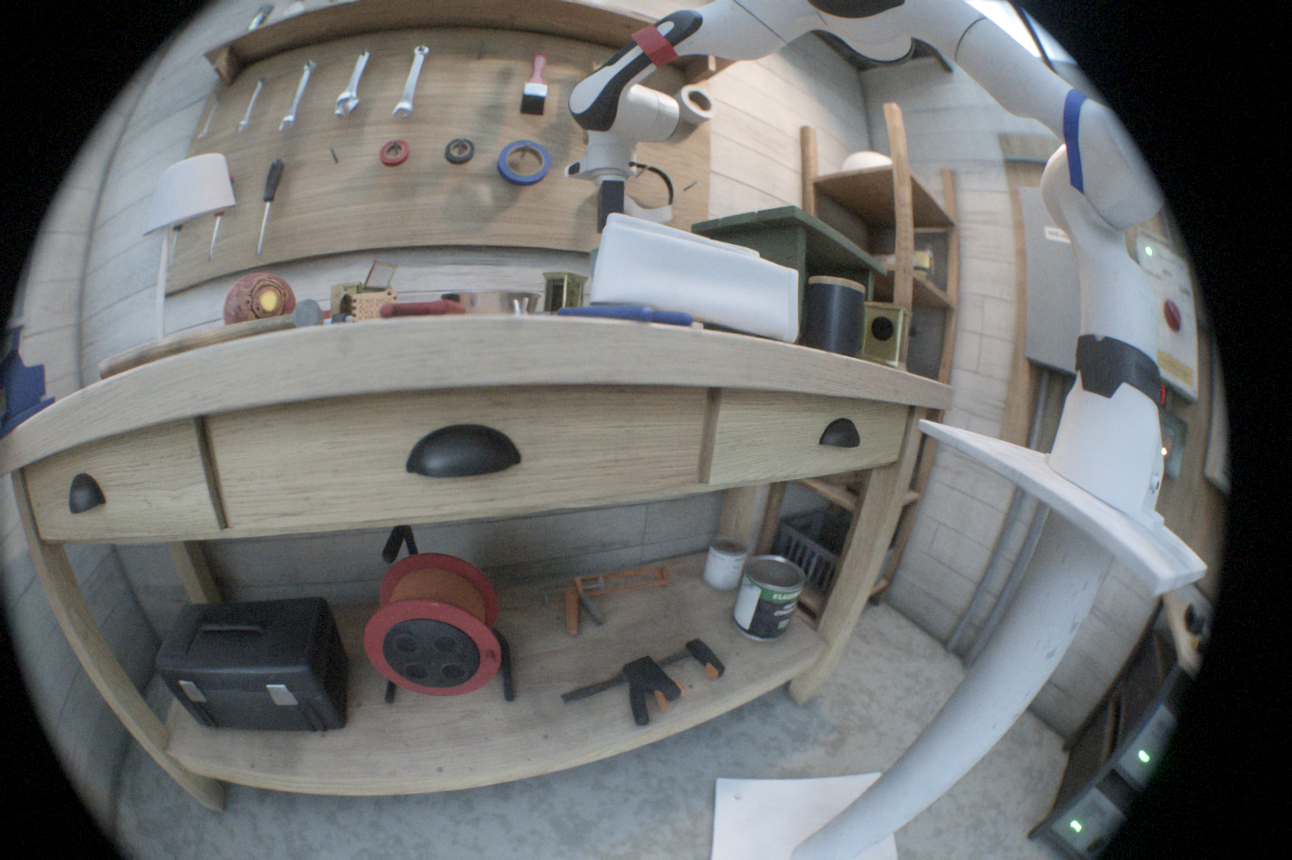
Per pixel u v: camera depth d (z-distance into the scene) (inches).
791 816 22.22
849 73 31.89
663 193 31.63
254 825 12.69
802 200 38.27
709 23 9.04
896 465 25.53
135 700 8.14
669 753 30.51
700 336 12.33
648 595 39.48
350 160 20.08
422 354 9.32
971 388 36.36
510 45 19.83
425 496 12.82
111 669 6.73
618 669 29.67
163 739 9.37
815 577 51.09
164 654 12.03
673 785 27.10
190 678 12.61
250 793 15.50
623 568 44.00
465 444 12.08
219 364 6.72
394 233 24.58
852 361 15.87
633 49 11.50
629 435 15.14
